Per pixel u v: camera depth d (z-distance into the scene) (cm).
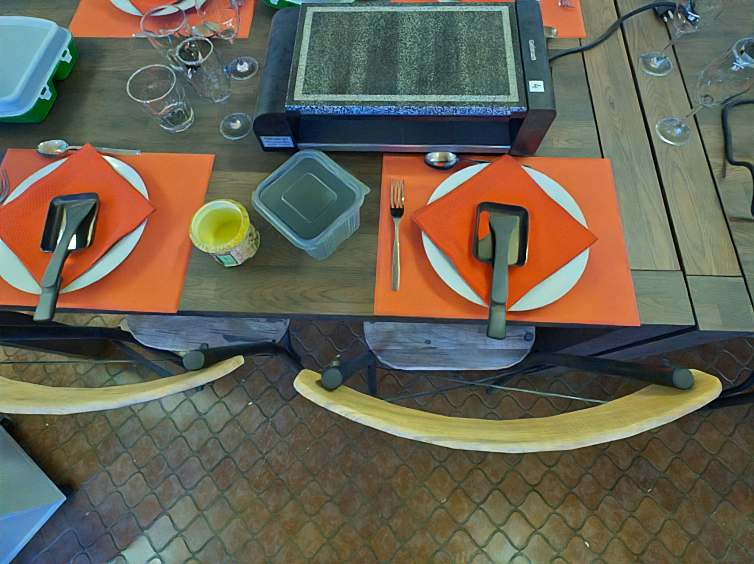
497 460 118.7
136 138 69.4
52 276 56.0
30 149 69.2
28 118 69.1
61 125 71.0
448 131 64.1
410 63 58.3
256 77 73.6
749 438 118.7
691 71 70.9
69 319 138.7
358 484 117.6
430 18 61.4
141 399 44.8
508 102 55.1
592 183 63.3
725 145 65.1
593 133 66.7
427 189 63.8
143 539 114.3
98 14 81.0
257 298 58.2
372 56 59.0
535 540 111.2
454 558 110.3
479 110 55.5
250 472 119.6
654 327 56.8
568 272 55.8
